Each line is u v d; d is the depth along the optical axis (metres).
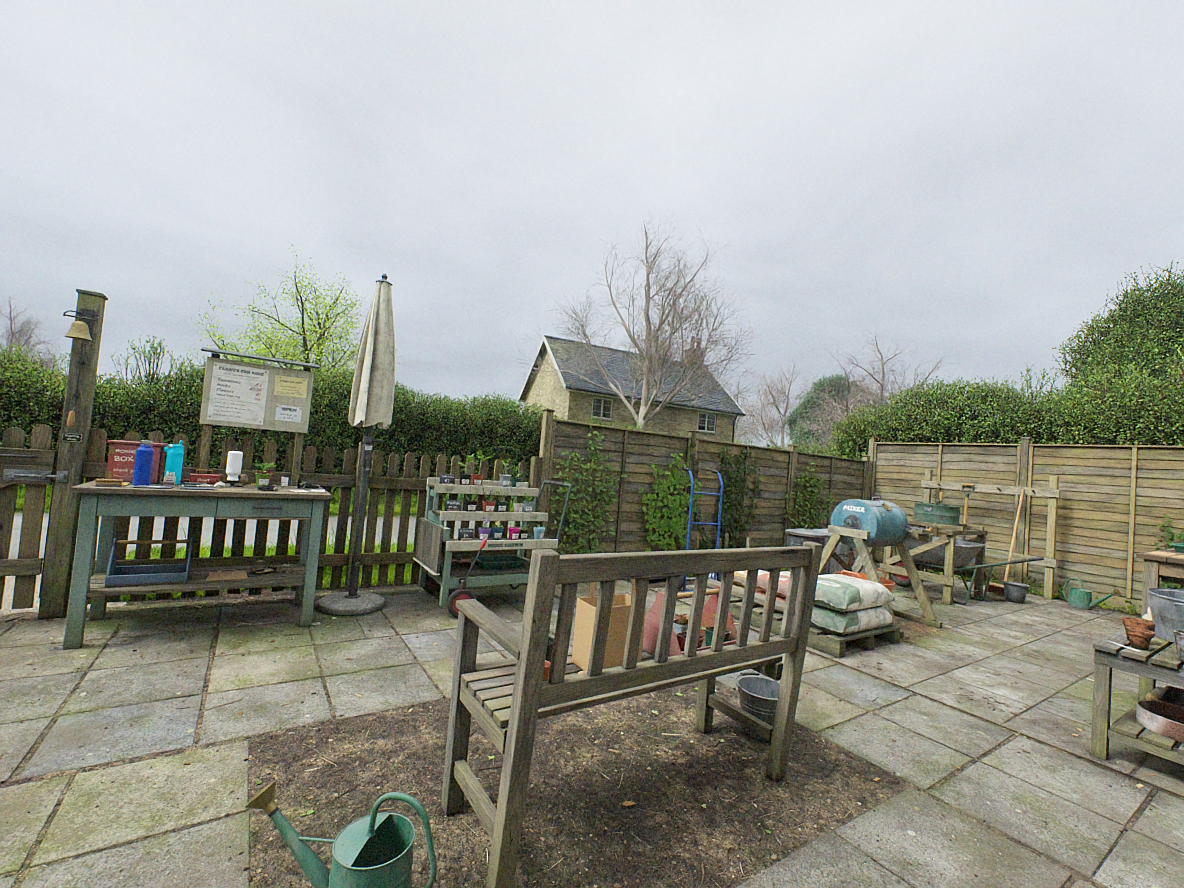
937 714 2.582
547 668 1.508
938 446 7.160
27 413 7.359
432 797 1.661
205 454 3.259
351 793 1.647
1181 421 5.877
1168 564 2.940
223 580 2.950
